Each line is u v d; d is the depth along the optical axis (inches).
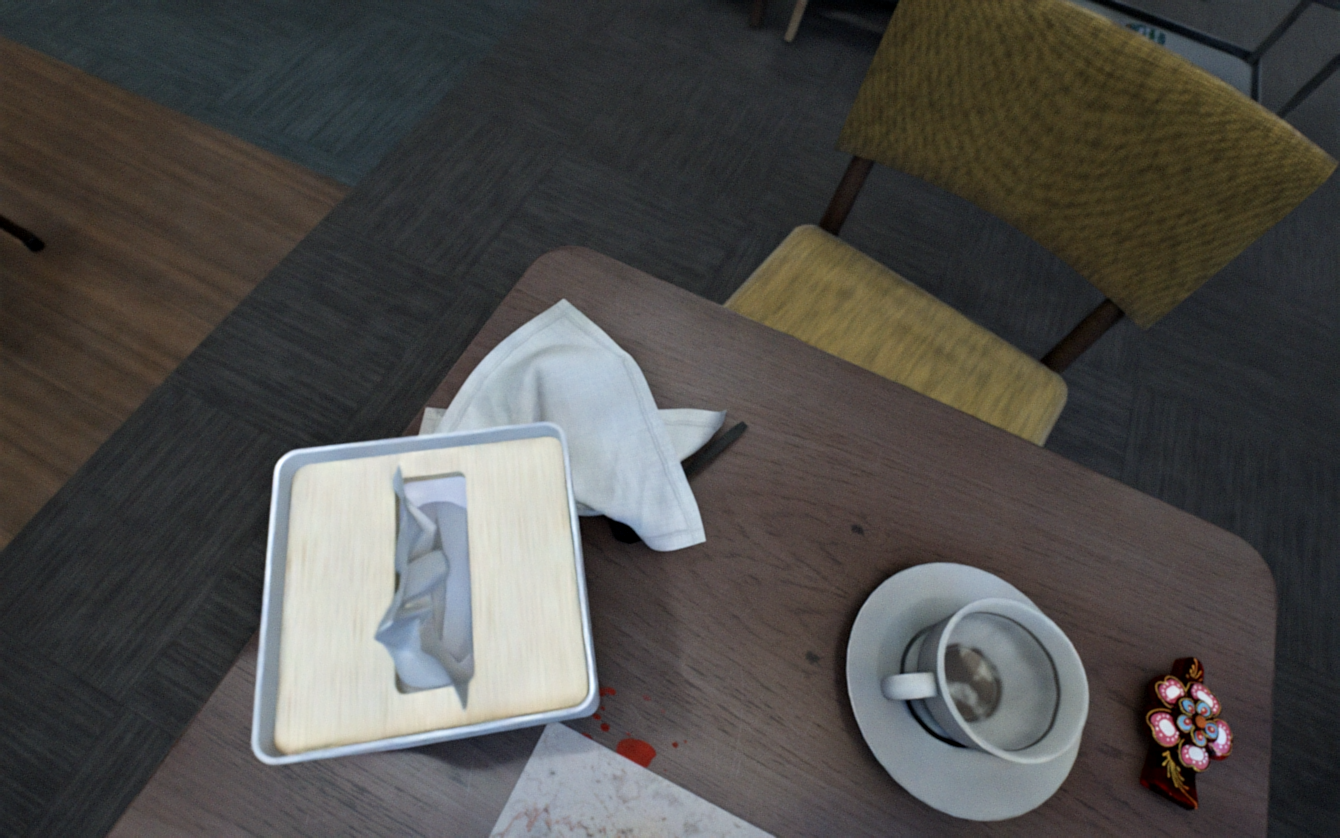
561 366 17.91
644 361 19.53
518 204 59.75
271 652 9.86
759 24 74.03
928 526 17.97
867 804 14.85
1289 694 45.82
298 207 57.57
